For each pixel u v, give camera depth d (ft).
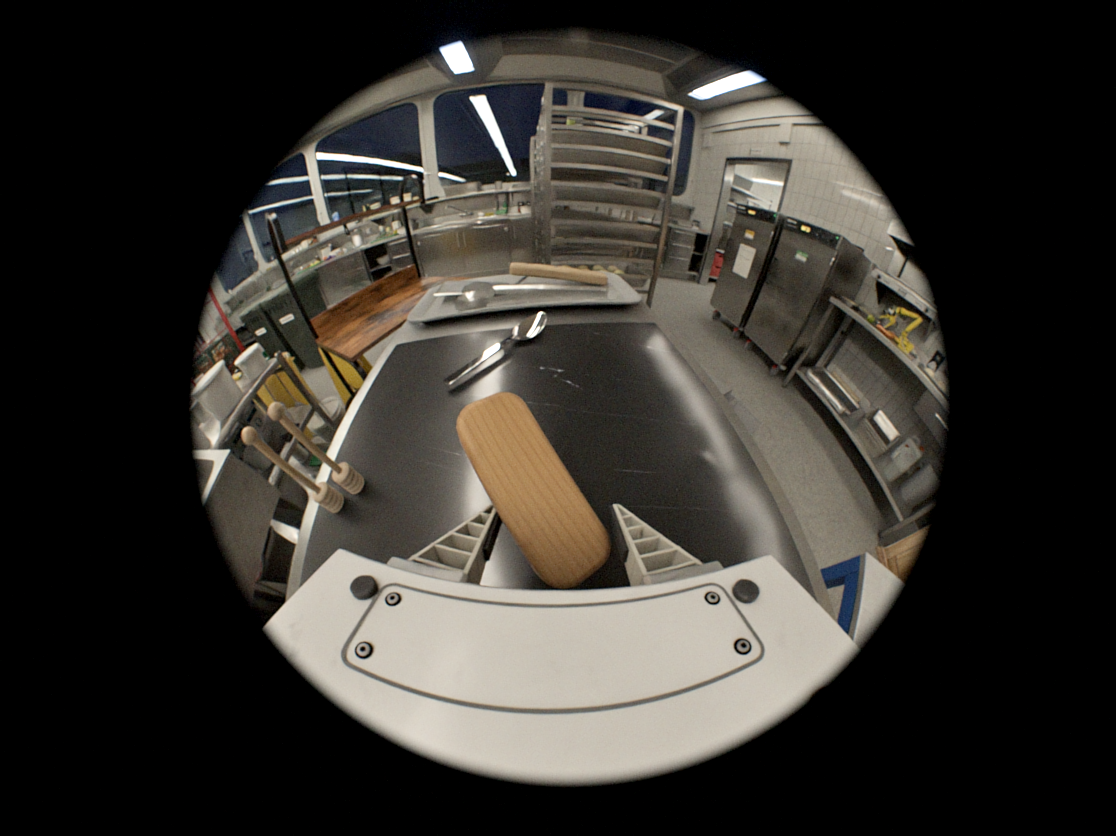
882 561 1.714
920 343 1.889
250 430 0.233
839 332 4.426
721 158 6.437
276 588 1.331
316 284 4.498
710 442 0.699
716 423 0.755
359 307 2.408
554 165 2.138
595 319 1.233
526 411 0.369
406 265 8.421
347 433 0.665
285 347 4.551
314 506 0.465
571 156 2.106
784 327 4.706
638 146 2.021
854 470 3.384
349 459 0.596
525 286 1.333
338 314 2.146
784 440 4.107
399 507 0.519
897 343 2.257
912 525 1.897
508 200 8.958
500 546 0.485
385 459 0.614
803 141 2.694
